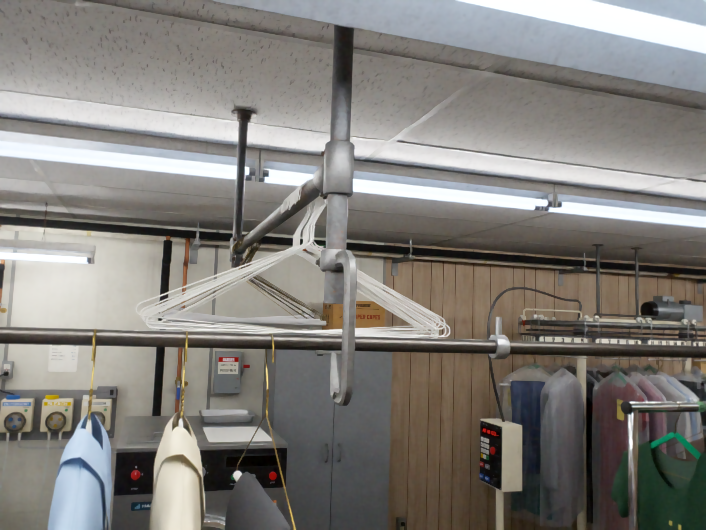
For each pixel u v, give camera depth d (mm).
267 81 1563
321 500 3841
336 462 3890
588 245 4341
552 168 2313
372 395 4000
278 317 1680
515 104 1663
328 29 1277
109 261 3956
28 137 1976
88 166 2522
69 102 1774
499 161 2242
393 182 2427
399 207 3179
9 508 3670
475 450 4636
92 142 2008
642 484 1979
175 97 1699
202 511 692
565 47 732
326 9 647
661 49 764
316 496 3833
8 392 3638
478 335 4724
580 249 4562
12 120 1931
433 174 2367
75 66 1510
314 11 645
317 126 1909
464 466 4597
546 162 2224
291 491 3789
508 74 1475
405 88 1579
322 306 4365
